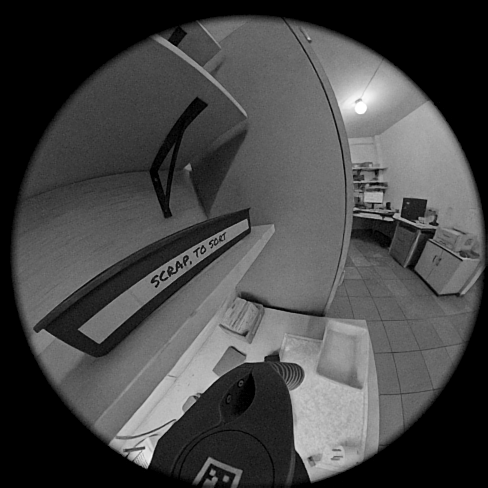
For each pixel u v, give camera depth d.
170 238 0.071
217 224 0.120
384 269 0.947
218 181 0.262
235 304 0.391
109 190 0.108
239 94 0.104
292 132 0.130
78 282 0.064
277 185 0.206
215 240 0.119
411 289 0.489
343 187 0.144
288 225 0.244
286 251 0.283
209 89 0.050
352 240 1.943
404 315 0.387
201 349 0.297
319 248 0.233
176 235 0.075
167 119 0.073
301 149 0.144
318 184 0.166
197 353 0.283
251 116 0.135
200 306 0.064
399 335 0.310
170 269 0.075
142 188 0.173
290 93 0.078
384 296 0.677
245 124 0.150
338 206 0.167
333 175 0.143
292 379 0.102
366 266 1.172
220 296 0.082
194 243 0.095
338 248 0.208
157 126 0.076
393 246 0.966
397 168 0.706
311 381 0.146
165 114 0.063
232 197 0.272
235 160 0.211
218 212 0.320
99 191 0.090
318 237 0.222
